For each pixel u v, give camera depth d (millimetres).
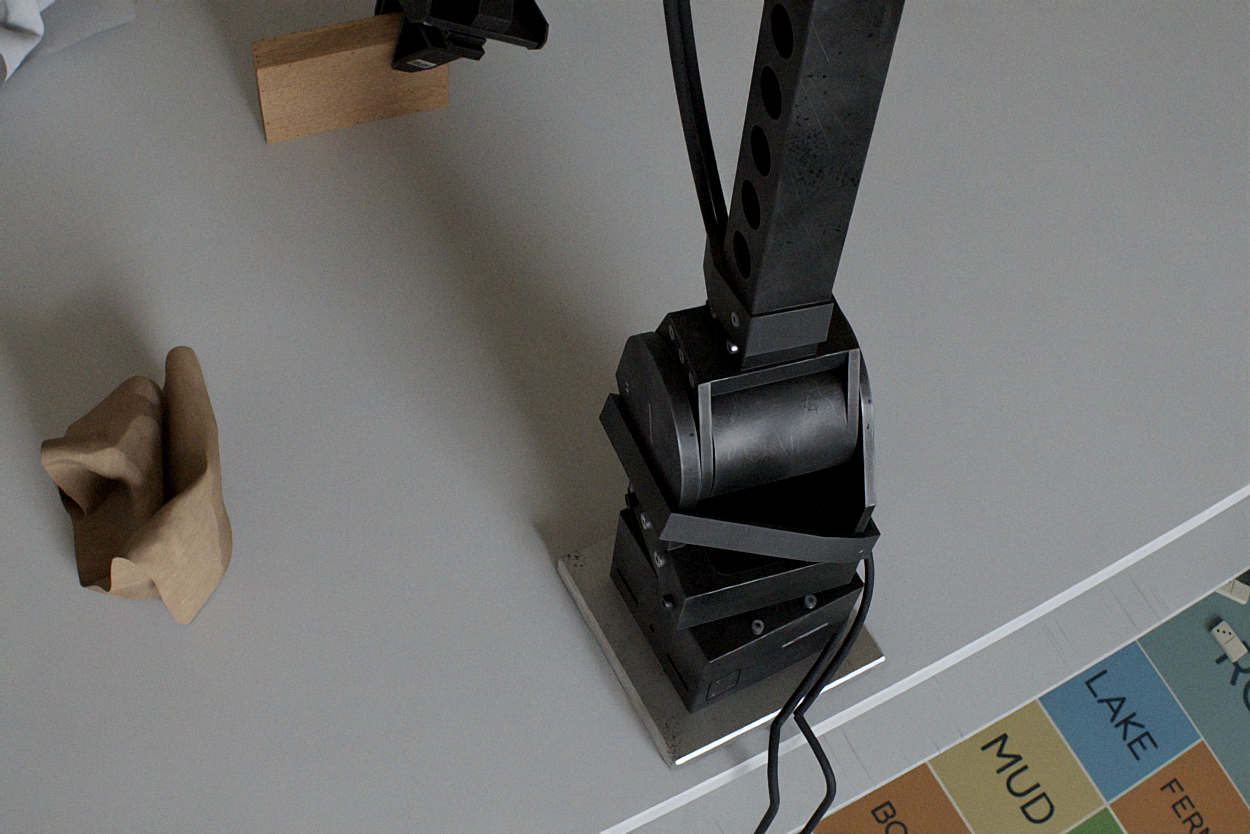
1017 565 790
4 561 736
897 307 871
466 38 829
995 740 1566
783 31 479
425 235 867
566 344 836
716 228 580
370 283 846
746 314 553
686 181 905
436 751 710
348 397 806
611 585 748
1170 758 1569
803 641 709
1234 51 1028
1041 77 986
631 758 717
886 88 964
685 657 687
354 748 706
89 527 748
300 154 891
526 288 854
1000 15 1015
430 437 798
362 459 788
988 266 894
